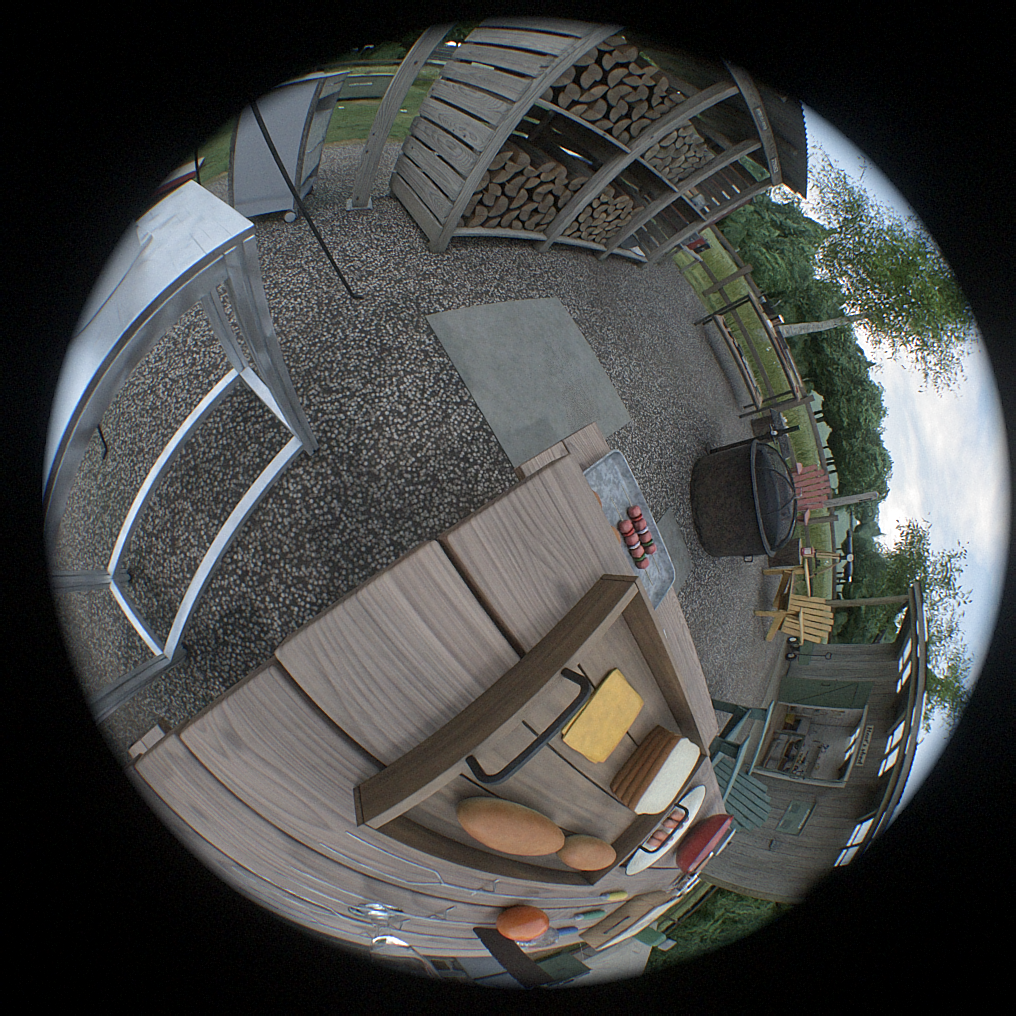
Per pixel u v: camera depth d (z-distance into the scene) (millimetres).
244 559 587
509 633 221
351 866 81
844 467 19791
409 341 953
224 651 485
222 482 568
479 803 142
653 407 1715
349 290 792
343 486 788
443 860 100
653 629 243
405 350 942
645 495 1517
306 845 73
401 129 993
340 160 733
